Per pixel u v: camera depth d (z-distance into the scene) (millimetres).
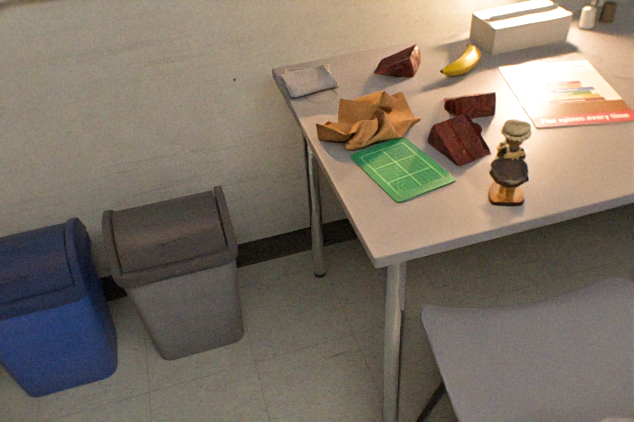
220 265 1480
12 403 1628
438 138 1144
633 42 1472
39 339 1483
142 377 1665
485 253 1954
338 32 1557
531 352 1119
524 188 1050
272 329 1765
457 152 1127
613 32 1524
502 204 1015
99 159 1589
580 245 1954
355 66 1474
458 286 1849
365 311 1794
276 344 1721
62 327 1478
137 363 1704
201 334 1659
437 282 1868
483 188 1058
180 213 1467
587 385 1062
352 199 1059
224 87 1561
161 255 1445
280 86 1426
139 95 1509
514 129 942
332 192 1899
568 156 1116
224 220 1461
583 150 1128
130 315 1848
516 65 1417
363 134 1168
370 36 1591
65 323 1472
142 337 1777
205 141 1647
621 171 1070
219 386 1624
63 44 1378
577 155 1117
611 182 1047
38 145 1515
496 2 1636
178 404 1590
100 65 1433
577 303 1197
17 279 1366
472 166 1112
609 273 1850
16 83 1402
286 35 1520
